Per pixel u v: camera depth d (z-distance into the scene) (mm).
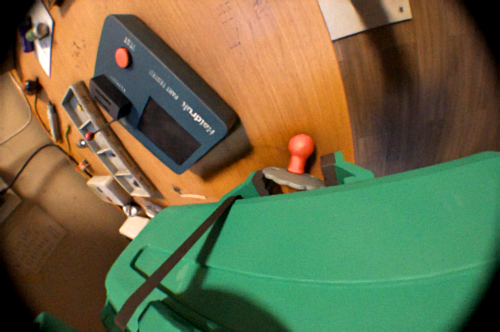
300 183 86
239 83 92
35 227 187
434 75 473
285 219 53
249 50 78
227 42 77
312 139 105
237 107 103
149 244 76
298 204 57
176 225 83
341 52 581
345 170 73
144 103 91
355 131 805
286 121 101
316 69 76
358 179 62
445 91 487
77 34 80
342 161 82
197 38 78
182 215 90
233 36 74
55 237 222
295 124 101
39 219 199
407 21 390
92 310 231
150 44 70
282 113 99
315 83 81
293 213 54
